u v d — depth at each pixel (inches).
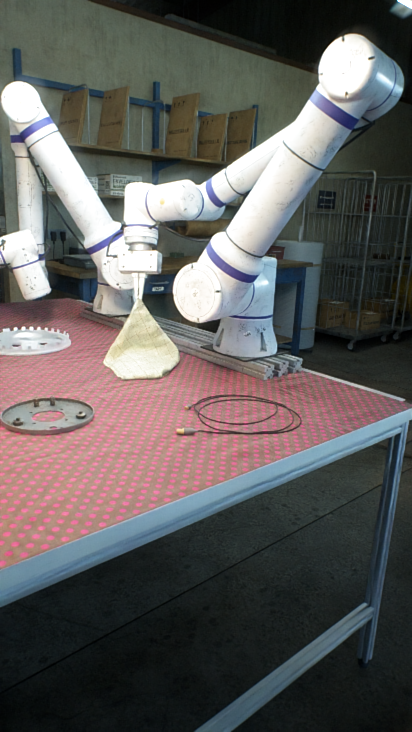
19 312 91.32
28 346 65.24
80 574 75.64
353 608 71.37
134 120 157.58
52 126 69.79
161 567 77.87
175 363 63.03
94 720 54.22
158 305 179.37
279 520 91.18
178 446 42.10
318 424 47.81
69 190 71.62
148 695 57.27
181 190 56.27
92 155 151.48
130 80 153.79
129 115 156.15
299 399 54.11
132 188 60.03
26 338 70.92
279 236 210.89
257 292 59.68
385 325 231.14
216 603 71.18
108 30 146.11
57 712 54.90
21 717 54.19
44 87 138.46
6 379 56.30
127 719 54.48
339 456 46.89
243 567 78.66
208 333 74.93
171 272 140.03
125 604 70.28
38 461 38.63
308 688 58.97
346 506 96.54
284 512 93.71
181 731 53.47
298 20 355.31
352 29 326.55
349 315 220.28
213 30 217.21
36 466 37.88
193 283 55.17
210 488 36.11
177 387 56.15
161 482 36.42
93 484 35.77
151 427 45.54
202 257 55.06
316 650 53.29
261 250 52.87
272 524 89.91
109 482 36.12
